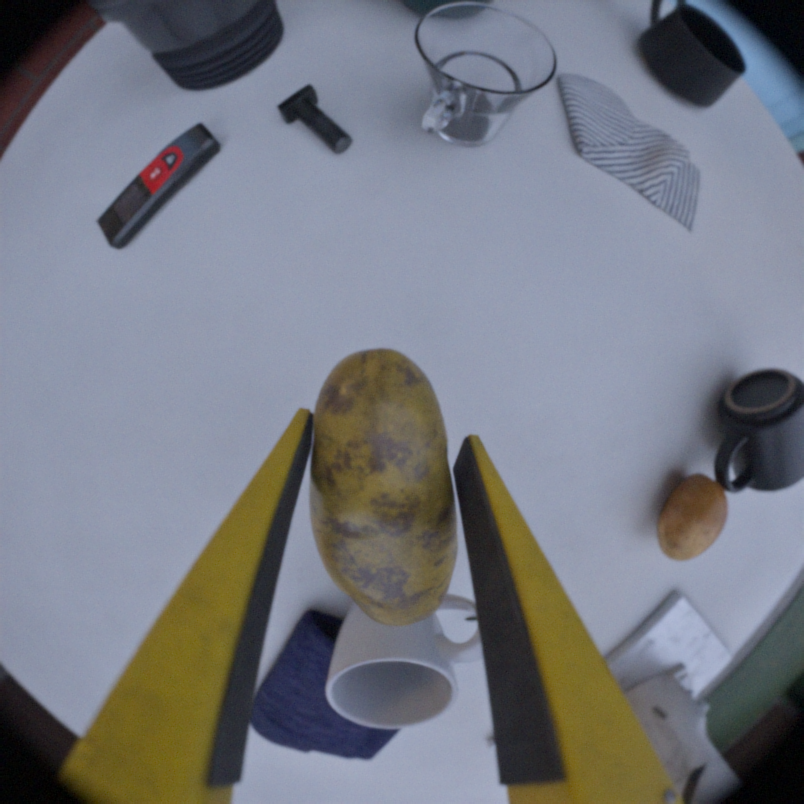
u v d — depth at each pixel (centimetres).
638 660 28.0
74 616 27.1
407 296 23.5
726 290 23.9
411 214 22.7
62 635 27.8
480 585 7.3
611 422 25.2
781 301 24.2
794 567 30.1
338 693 17.7
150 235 22.0
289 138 21.5
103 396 23.7
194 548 25.8
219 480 25.0
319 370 24.0
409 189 22.4
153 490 25.0
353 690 19.3
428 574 9.5
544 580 6.1
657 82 20.7
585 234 23.1
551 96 21.2
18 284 21.6
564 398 24.8
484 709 29.7
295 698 25.9
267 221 22.4
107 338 23.0
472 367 24.3
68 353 23.0
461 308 23.7
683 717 21.9
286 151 21.6
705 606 29.2
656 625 27.2
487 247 23.1
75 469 24.5
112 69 18.7
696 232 23.1
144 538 25.6
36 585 26.5
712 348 24.6
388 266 23.2
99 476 24.7
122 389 23.7
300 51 20.1
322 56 20.3
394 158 22.0
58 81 17.9
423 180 22.3
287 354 23.8
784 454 17.8
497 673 5.4
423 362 24.2
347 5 19.2
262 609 5.3
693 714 21.7
